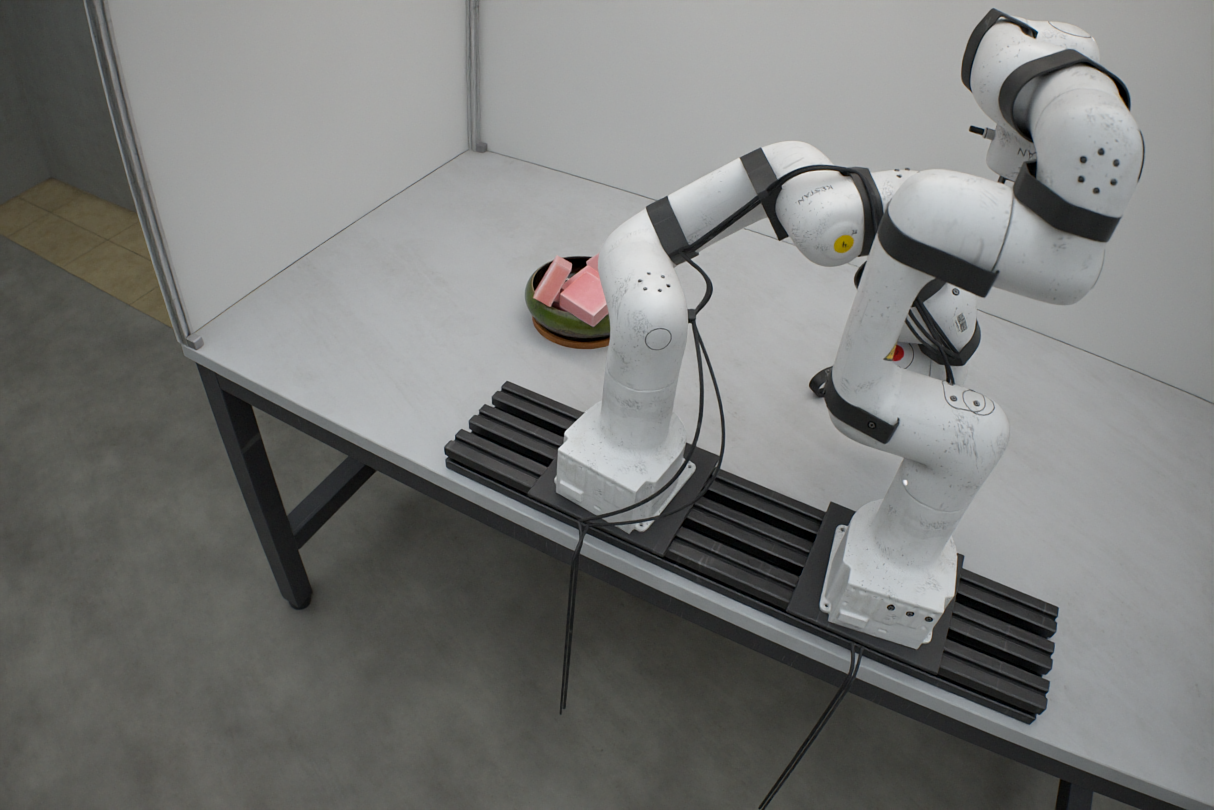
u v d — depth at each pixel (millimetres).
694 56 1359
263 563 1743
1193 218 1087
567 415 1051
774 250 1470
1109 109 480
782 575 878
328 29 1193
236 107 1092
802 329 1292
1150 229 1136
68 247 2655
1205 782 721
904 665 824
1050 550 972
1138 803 770
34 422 2001
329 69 1234
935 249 566
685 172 1511
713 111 1407
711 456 1001
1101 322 1270
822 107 1305
